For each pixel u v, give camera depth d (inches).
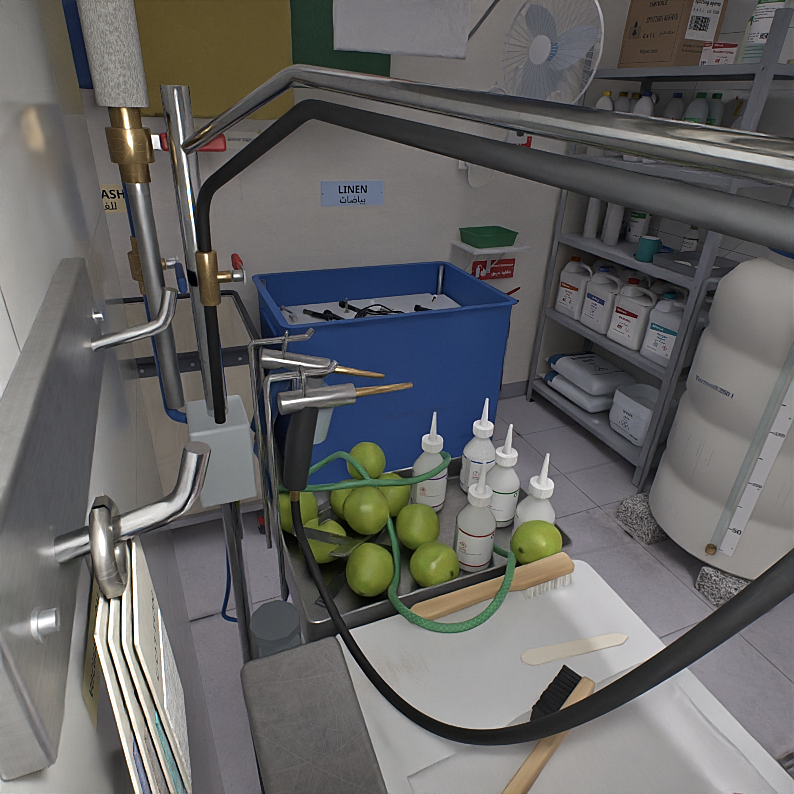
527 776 19.63
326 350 74.17
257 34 69.05
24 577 5.12
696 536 75.61
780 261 64.30
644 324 94.39
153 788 7.20
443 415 87.43
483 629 26.31
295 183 87.05
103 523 6.15
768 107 83.06
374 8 68.53
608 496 95.59
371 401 80.84
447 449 91.17
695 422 73.40
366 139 88.13
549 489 30.61
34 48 13.23
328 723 16.83
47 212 11.56
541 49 79.04
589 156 97.79
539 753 20.37
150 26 64.74
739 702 63.03
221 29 67.47
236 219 86.14
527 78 84.35
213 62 68.74
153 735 7.16
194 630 68.79
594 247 99.10
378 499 31.69
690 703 23.36
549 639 25.96
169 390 26.79
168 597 24.78
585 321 106.25
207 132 20.34
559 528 33.23
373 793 15.18
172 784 7.99
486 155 10.84
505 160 10.47
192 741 25.02
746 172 6.88
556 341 123.86
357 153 88.59
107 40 19.53
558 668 24.64
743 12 84.33
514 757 21.16
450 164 95.39
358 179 90.54
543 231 109.05
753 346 63.80
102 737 9.02
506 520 34.91
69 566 6.78
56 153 13.95
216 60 68.78
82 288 11.36
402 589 30.53
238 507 31.54
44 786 6.13
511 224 105.53
